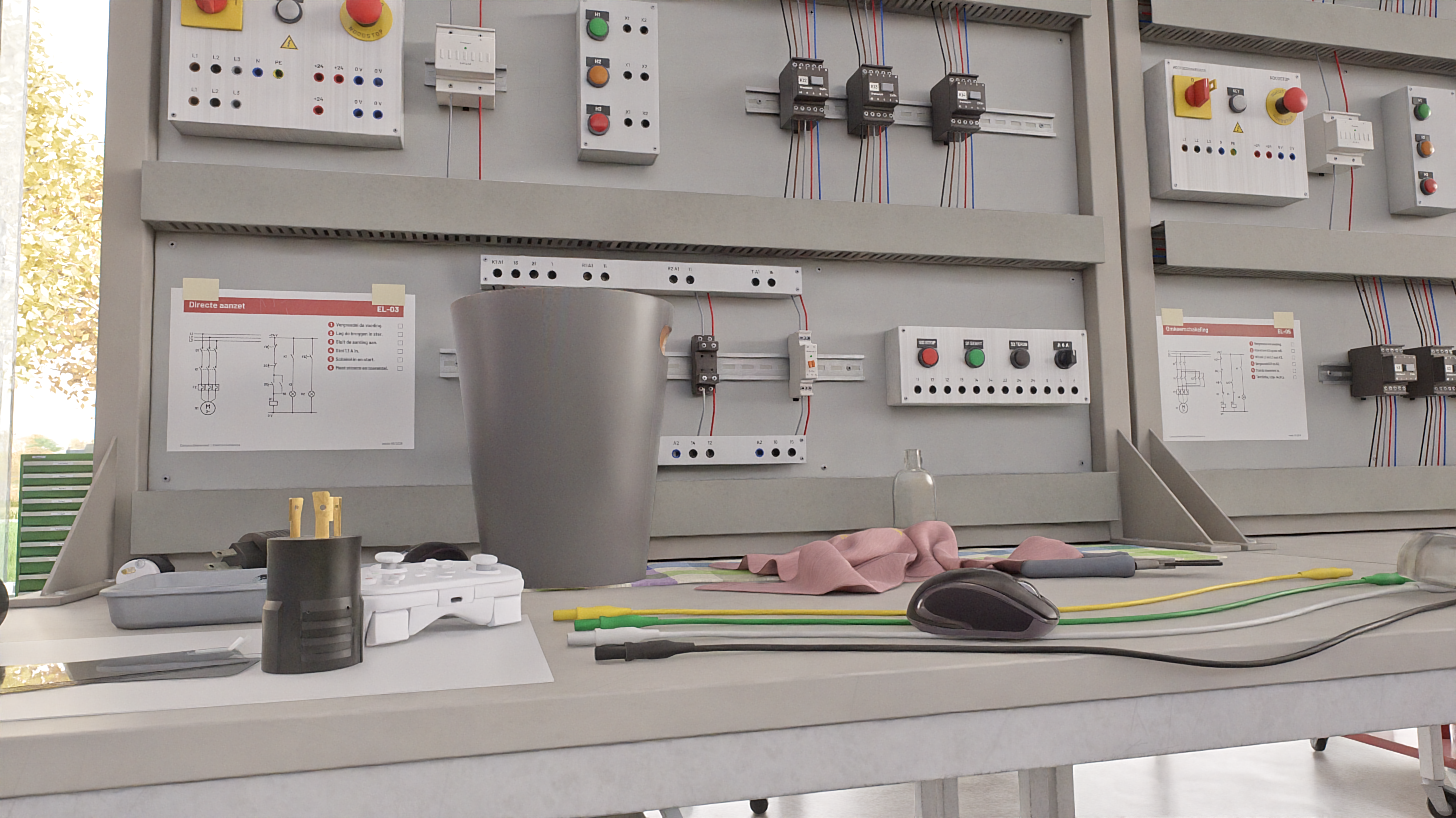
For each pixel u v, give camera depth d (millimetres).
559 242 1214
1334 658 566
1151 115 1448
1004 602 569
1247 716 552
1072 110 1428
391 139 1142
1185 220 1463
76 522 940
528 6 1232
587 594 860
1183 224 1395
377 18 1109
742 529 1187
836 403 1292
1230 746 547
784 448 1230
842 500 1224
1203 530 1276
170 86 1071
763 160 1296
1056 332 1333
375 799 431
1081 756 523
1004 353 1310
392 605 592
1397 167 1553
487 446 903
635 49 1213
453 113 1196
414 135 1181
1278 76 1472
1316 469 1418
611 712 457
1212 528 1261
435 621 701
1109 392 1368
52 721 420
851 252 1265
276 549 519
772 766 479
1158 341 1431
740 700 473
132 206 1067
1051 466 1368
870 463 1297
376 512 1081
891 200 1339
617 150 1196
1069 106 1427
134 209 1067
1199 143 1423
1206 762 2766
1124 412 1371
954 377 1287
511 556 894
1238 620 637
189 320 1098
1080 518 1310
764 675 489
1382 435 1524
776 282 1247
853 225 1261
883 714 492
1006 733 513
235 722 416
